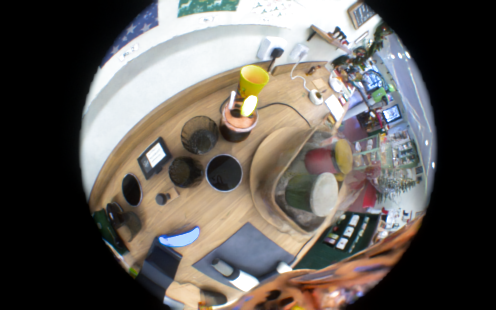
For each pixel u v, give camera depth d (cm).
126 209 15.8
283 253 30.6
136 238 14.1
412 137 161.5
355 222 111.0
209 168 29.5
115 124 11.6
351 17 15.1
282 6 12.3
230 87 38.1
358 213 118.0
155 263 9.7
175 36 9.3
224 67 29.6
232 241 26.9
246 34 20.8
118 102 9.5
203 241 24.3
